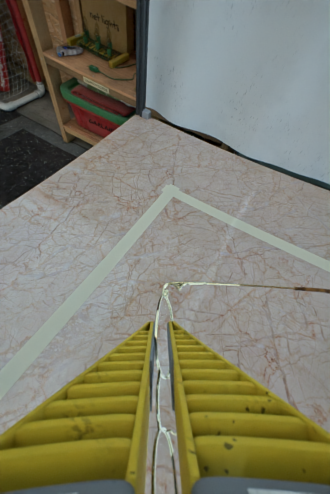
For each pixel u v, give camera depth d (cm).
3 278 39.8
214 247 47.9
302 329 40.8
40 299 38.5
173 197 54.4
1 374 33.0
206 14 52.6
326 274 47.3
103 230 47.1
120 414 6.9
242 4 50.2
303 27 47.0
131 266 43.3
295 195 59.0
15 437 6.7
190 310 40.1
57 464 5.9
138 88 65.5
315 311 42.8
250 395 8.4
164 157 62.0
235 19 51.8
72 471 5.9
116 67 152.8
